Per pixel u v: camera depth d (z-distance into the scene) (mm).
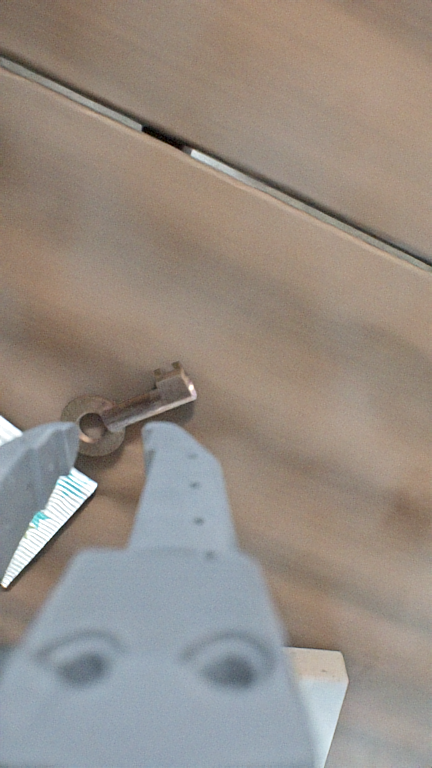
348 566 239
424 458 216
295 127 170
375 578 242
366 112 168
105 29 161
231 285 190
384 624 253
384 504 225
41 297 194
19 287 193
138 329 198
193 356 202
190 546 65
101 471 223
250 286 190
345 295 191
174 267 188
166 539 67
